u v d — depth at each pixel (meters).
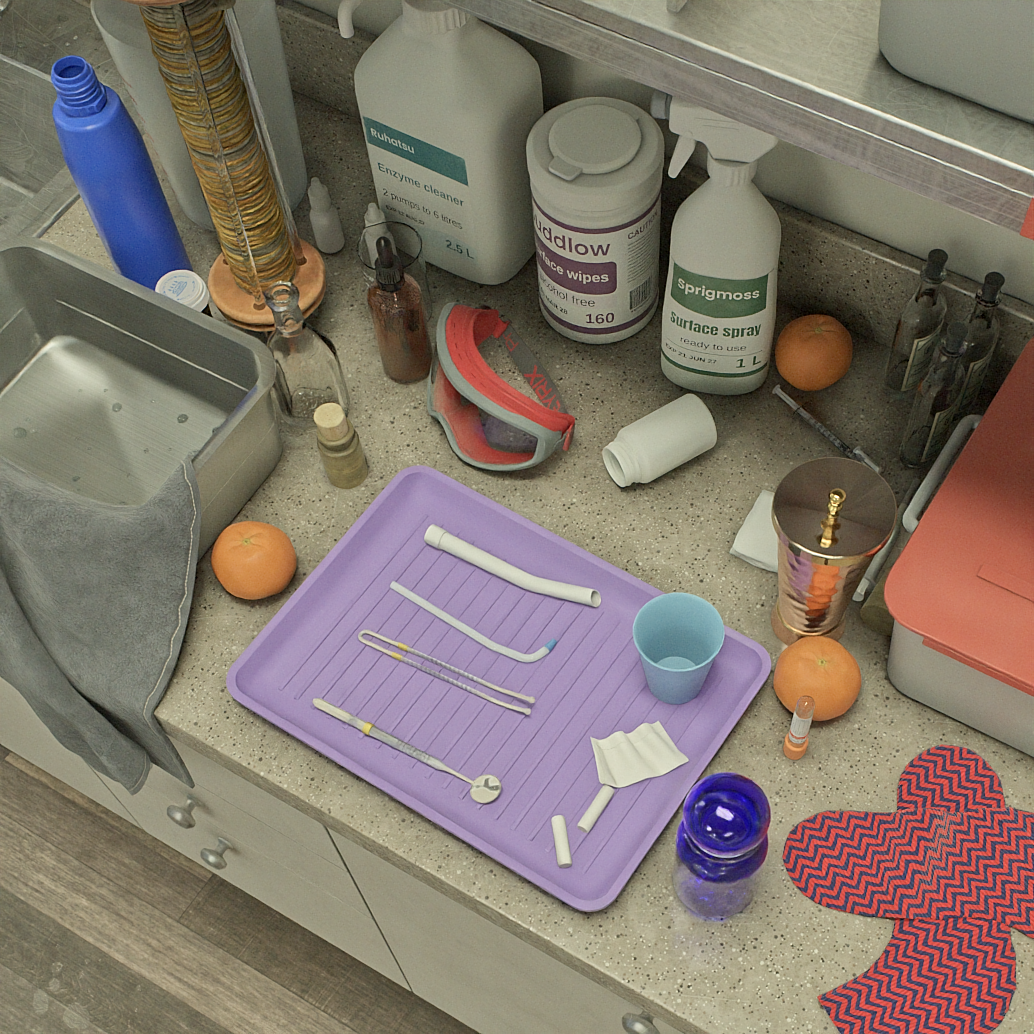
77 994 1.899
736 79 0.658
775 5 0.661
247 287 1.112
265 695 1.037
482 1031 1.686
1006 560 0.931
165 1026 1.877
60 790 2.025
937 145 0.627
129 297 1.081
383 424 1.142
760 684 1.009
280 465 1.127
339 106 1.284
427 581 1.075
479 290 1.197
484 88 1.041
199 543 1.074
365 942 1.612
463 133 1.051
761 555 1.073
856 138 0.648
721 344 1.086
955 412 1.114
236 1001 1.888
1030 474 0.959
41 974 1.912
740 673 1.033
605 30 0.675
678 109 0.919
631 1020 1.085
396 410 1.147
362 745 1.019
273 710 1.023
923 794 0.991
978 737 1.011
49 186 1.258
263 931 1.928
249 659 1.031
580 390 1.150
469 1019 1.665
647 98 1.100
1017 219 0.637
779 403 1.139
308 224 1.234
